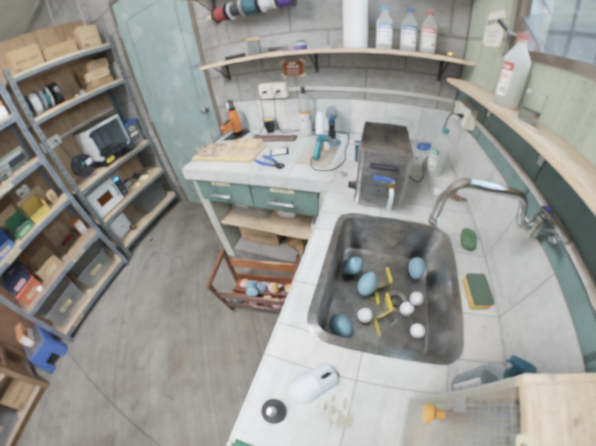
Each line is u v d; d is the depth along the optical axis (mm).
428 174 856
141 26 991
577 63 186
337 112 1043
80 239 1276
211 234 1882
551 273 267
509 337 343
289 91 1157
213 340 1211
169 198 2155
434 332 505
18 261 899
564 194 260
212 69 1162
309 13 812
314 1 763
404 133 661
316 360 413
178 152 1795
